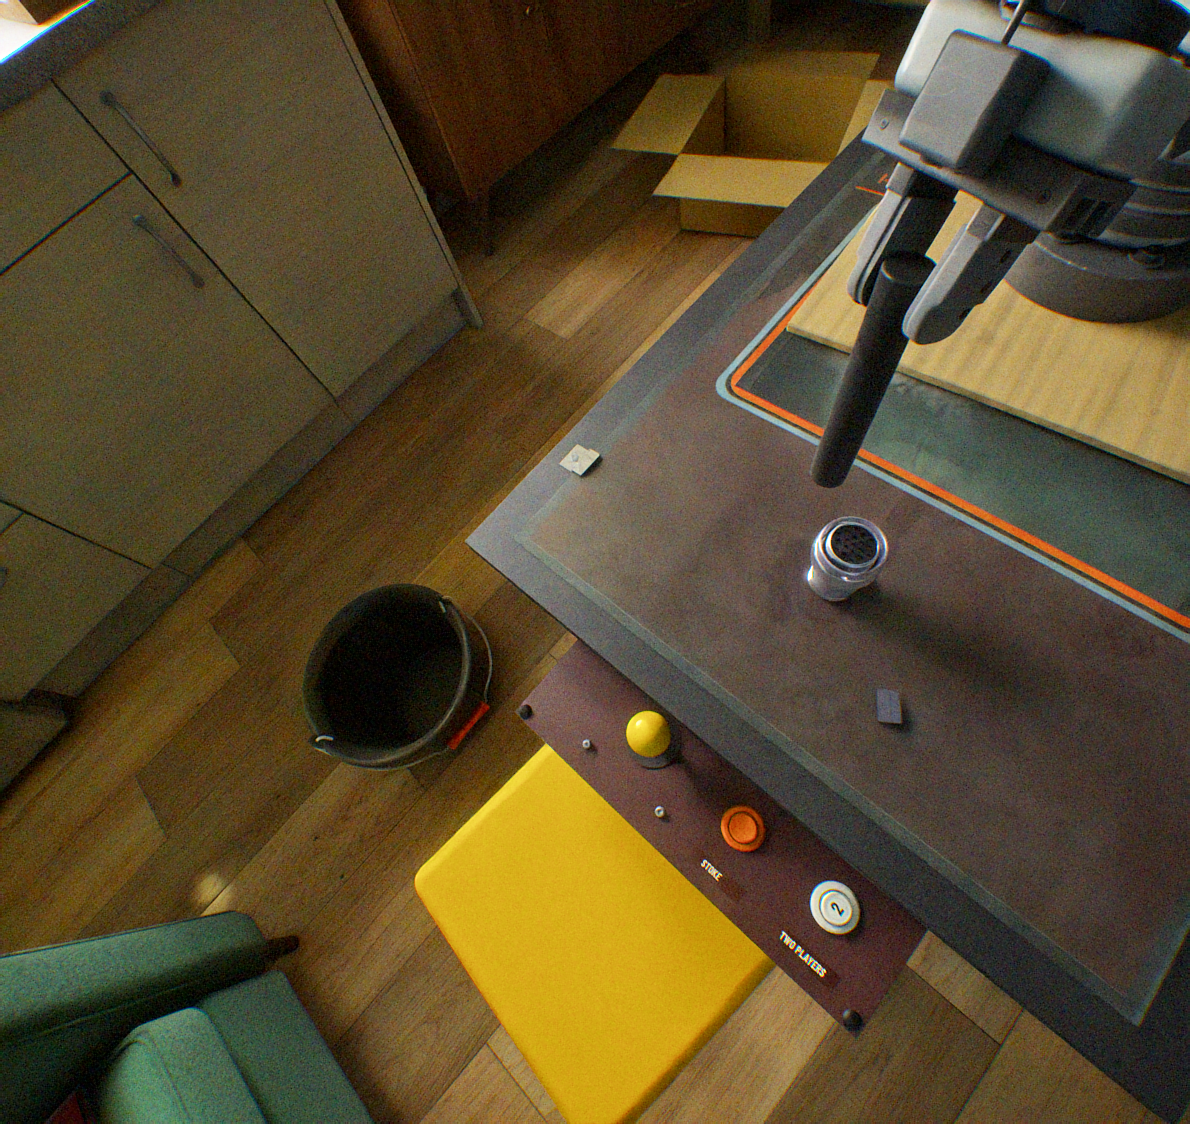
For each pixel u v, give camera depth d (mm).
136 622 1341
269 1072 670
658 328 1422
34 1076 518
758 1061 770
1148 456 379
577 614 442
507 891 535
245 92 885
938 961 773
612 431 513
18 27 728
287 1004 780
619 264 1561
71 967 578
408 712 1113
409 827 1021
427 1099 833
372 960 937
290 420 1290
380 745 949
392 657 1108
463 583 1221
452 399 1471
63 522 1042
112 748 1236
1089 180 170
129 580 1207
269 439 1277
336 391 1338
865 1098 725
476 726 1077
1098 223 195
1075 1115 665
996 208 193
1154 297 402
